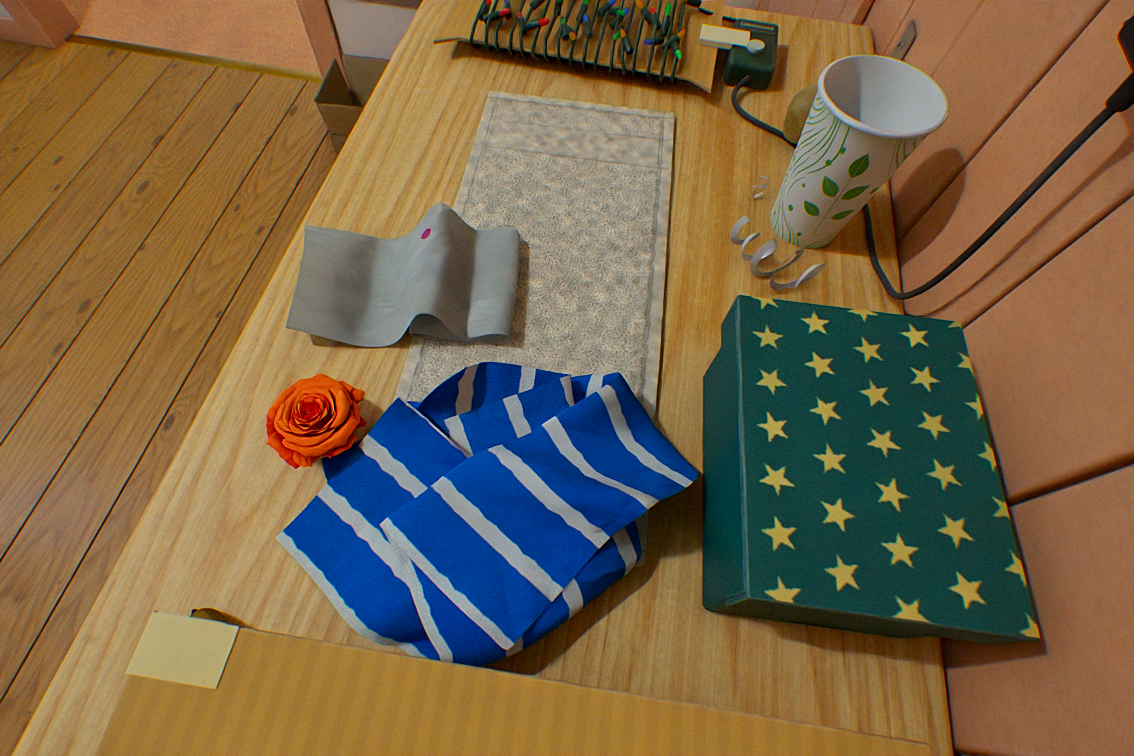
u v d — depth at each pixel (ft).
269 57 5.724
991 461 0.851
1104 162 0.870
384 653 0.607
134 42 5.775
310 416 1.000
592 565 0.944
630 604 0.998
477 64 1.695
